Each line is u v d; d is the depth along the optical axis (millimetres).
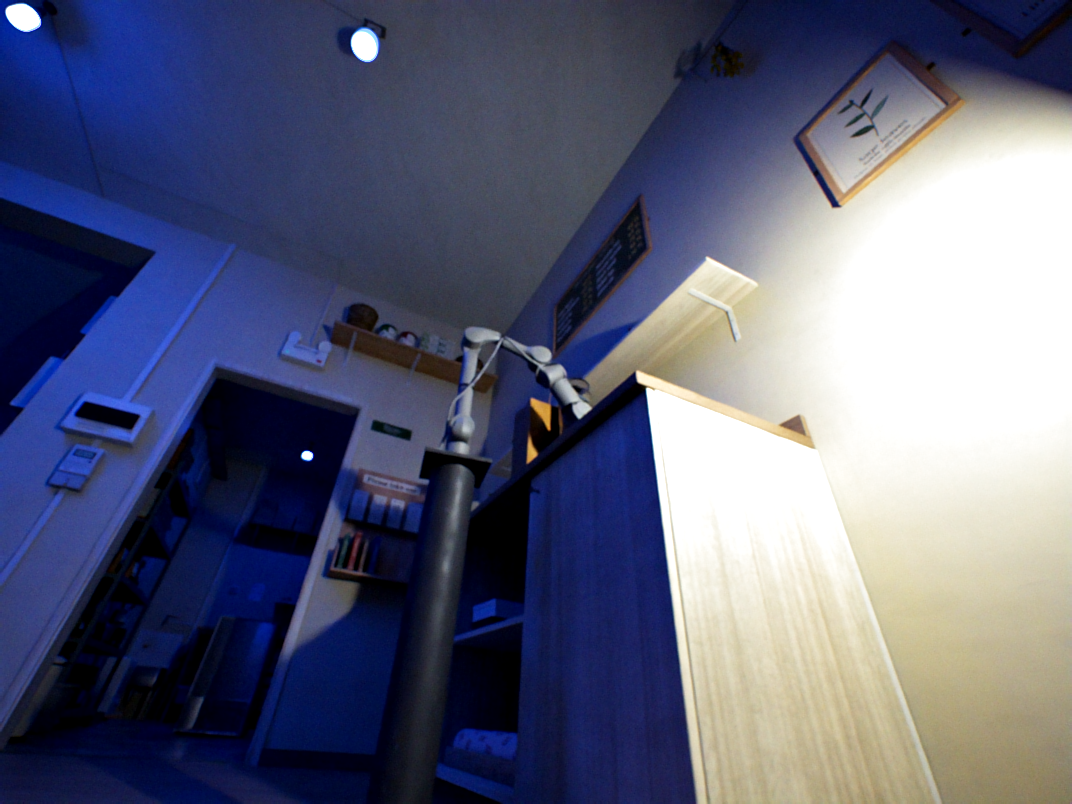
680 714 659
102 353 2862
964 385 916
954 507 871
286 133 2918
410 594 999
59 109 2897
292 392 3319
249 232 3554
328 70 2614
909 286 1073
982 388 889
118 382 2818
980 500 840
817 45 1617
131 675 5017
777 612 820
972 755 750
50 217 3185
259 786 1694
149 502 3561
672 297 1578
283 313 3556
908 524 929
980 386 892
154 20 2478
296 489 7111
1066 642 698
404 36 2457
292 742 2324
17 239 3774
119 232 3317
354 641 2659
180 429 2866
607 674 823
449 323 4214
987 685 759
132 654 5394
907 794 741
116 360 2876
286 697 2403
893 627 899
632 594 828
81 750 2241
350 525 2963
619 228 2647
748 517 915
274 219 3443
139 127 2954
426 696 881
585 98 2636
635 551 857
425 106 2731
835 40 1544
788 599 848
